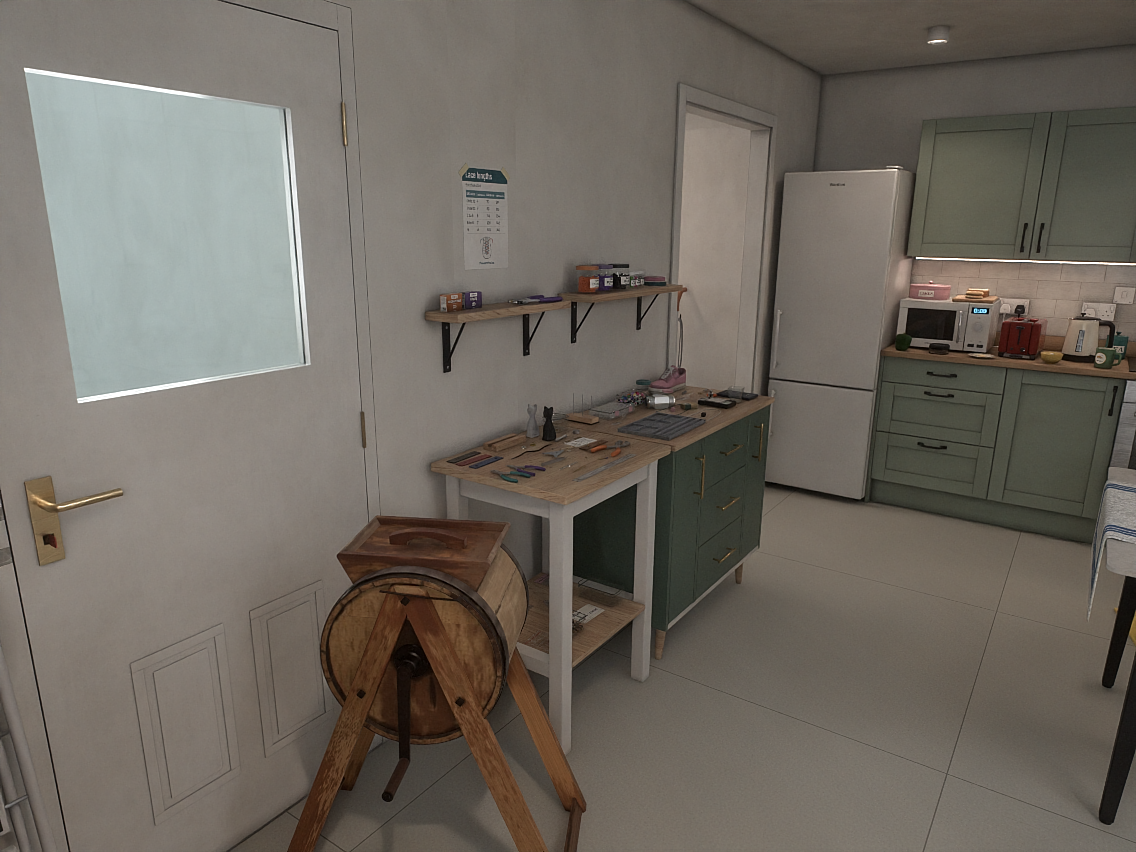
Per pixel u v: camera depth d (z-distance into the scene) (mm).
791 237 4290
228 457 1764
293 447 1906
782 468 4604
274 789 2021
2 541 1411
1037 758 2305
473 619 1620
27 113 1342
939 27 3499
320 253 1885
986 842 1986
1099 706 2561
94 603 1565
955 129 4035
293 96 1760
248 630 1879
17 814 1434
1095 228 3789
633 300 3185
